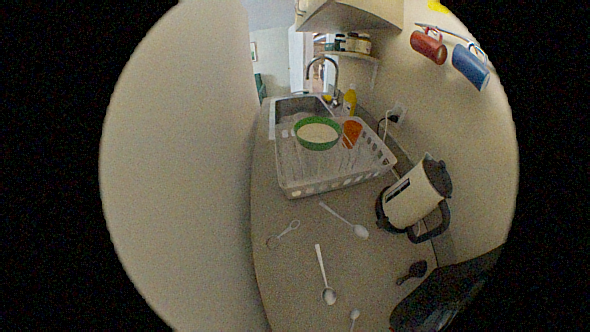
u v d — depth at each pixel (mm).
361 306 165
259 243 290
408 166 388
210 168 255
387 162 466
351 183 391
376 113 538
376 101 509
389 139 472
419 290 127
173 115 117
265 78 2497
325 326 130
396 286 183
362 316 139
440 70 132
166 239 72
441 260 169
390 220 291
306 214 352
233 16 183
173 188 120
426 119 272
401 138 420
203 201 203
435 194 161
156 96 60
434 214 259
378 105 505
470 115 95
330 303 179
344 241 299
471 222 100
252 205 363
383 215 318
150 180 69
